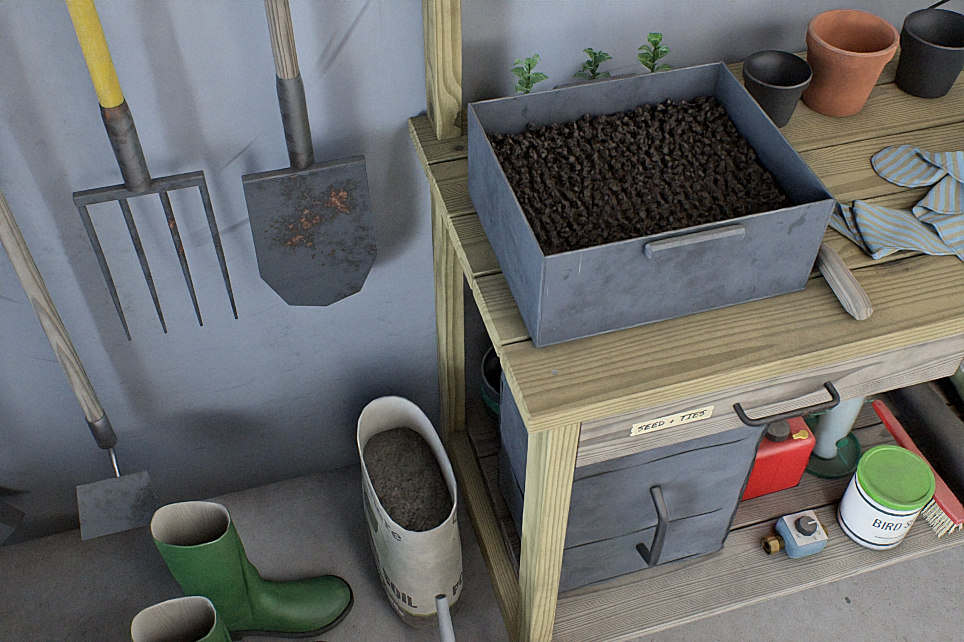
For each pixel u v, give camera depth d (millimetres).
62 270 1526
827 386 1245
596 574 1700
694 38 1551
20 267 1409
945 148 1443
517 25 1442
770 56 1470
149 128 1391
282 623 1815
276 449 2000
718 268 1162
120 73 1320
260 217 1467
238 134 1440
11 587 1914
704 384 1150
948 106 1514
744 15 1547
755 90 1427
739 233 1103
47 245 1485
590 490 1490
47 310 1481
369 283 1736
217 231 1473
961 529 1820
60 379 1691
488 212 1269
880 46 1464
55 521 1965
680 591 1732
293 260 1547
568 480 1237
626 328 1195
